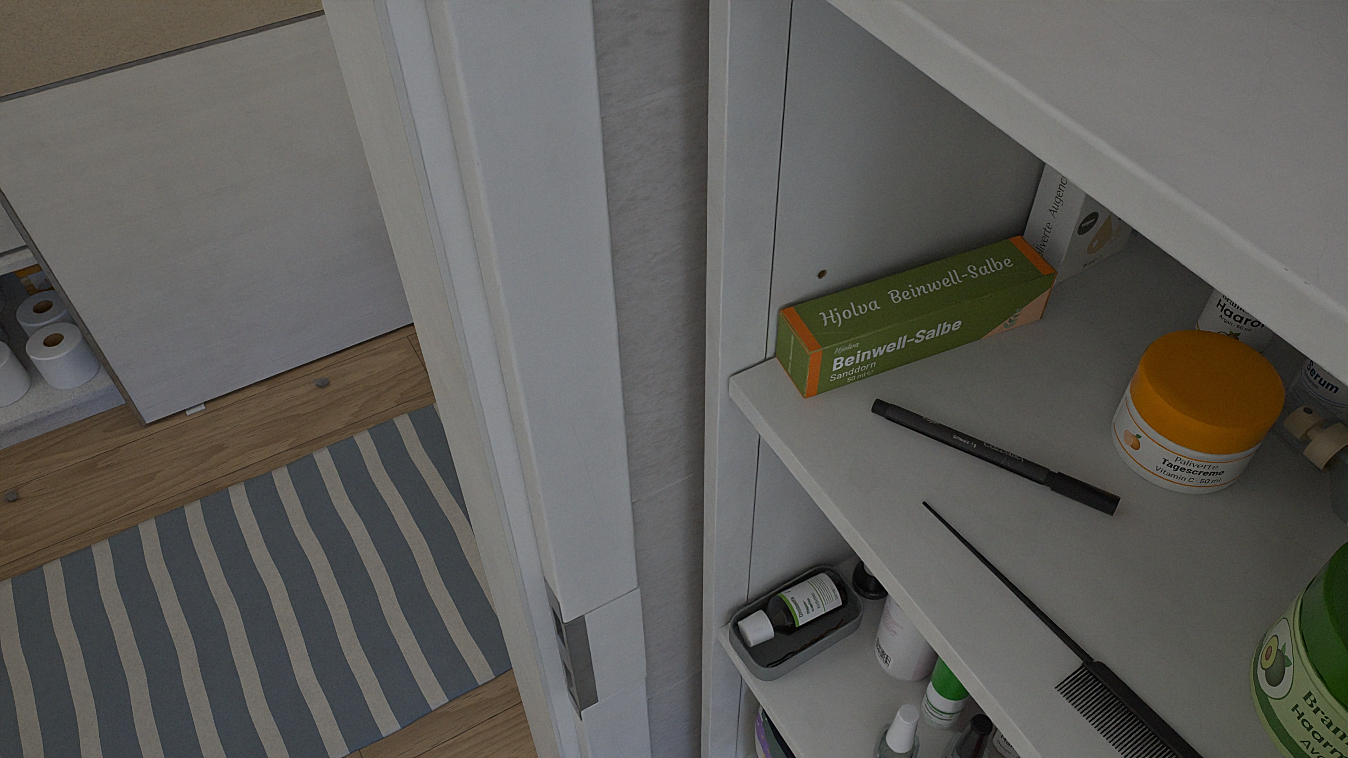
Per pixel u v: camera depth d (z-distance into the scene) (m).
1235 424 0.465
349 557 2.033
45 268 1.912
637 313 0.566
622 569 0.710
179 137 1.881
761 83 0.432
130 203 1.916
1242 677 0.440
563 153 0.449
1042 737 0.424
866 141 0.491
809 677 0.740
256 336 2.253
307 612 1.954
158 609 1.962
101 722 1.815
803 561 0.767
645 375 0.606
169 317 2.114
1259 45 0.269
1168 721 0.427
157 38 1.751
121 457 2.213
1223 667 0.443
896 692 0.732
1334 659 0.377
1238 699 0.433
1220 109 0.250
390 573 2.007
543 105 0.427
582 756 0.940
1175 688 0.437
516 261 0.476
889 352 0.547
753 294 0.524
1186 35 0.273
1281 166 0.235
